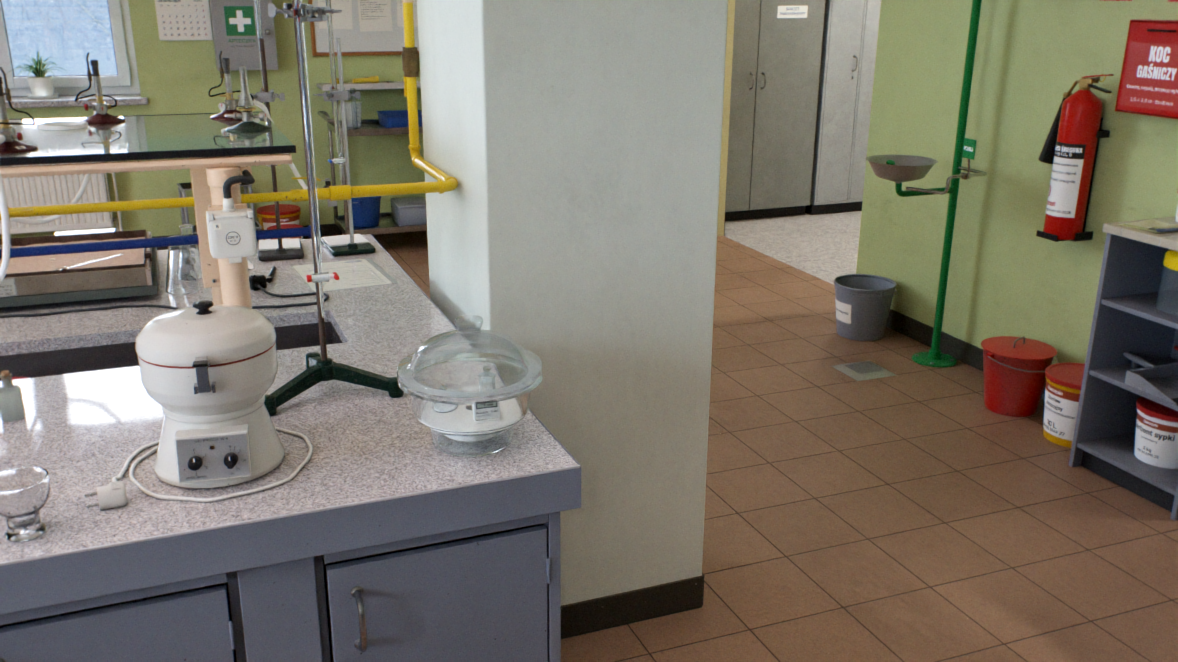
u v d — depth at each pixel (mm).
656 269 2645
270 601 1734
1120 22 3983
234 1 6440
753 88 7526
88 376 2242
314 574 1749
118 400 2117
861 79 7835
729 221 7833
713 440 4110
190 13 6502
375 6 6879
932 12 4907
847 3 7603
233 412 1754
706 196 2636
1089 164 4093
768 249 7028
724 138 7167
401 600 1824
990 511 3581
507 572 1887
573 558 2812
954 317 4999
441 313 2681
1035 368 4259
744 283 6238
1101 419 3893
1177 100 3708
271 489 1755
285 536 1683
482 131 2390
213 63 6638
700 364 2779
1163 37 3732
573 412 2679
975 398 4546
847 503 3625
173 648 1696
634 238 2596
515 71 2362
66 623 1620
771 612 2998
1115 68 4024
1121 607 3044
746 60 7440
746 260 6749
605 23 2407
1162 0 3813
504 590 1896
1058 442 4098
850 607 3026
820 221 7852
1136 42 3834
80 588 1587
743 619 2964
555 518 1891
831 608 3020
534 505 1837
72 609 1617
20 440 1934
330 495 1736
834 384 4690
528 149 2427
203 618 1700
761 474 3831
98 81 2411
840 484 3761
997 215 4669
